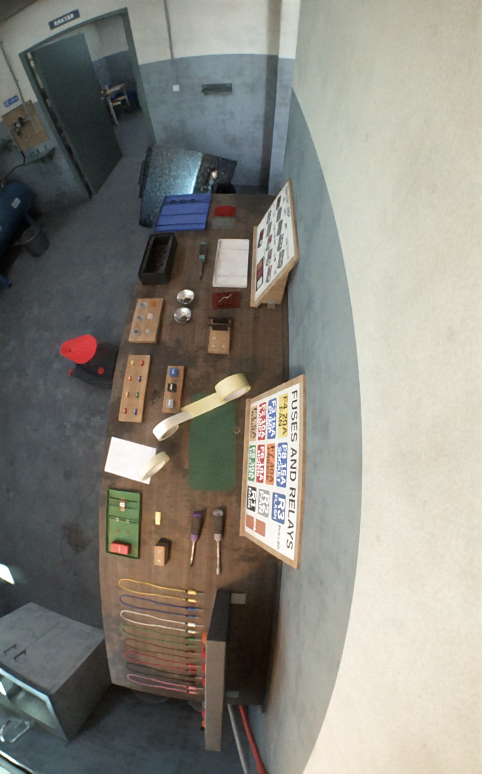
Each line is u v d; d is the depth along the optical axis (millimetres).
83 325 2023
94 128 1962
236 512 831
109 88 2712
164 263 1012
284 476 639
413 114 128
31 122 1265
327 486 416
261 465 765
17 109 1040
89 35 1430
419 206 167
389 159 194
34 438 1770
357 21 110
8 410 1828
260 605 740
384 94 155
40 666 740
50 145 1635
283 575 699
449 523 134
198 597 748
